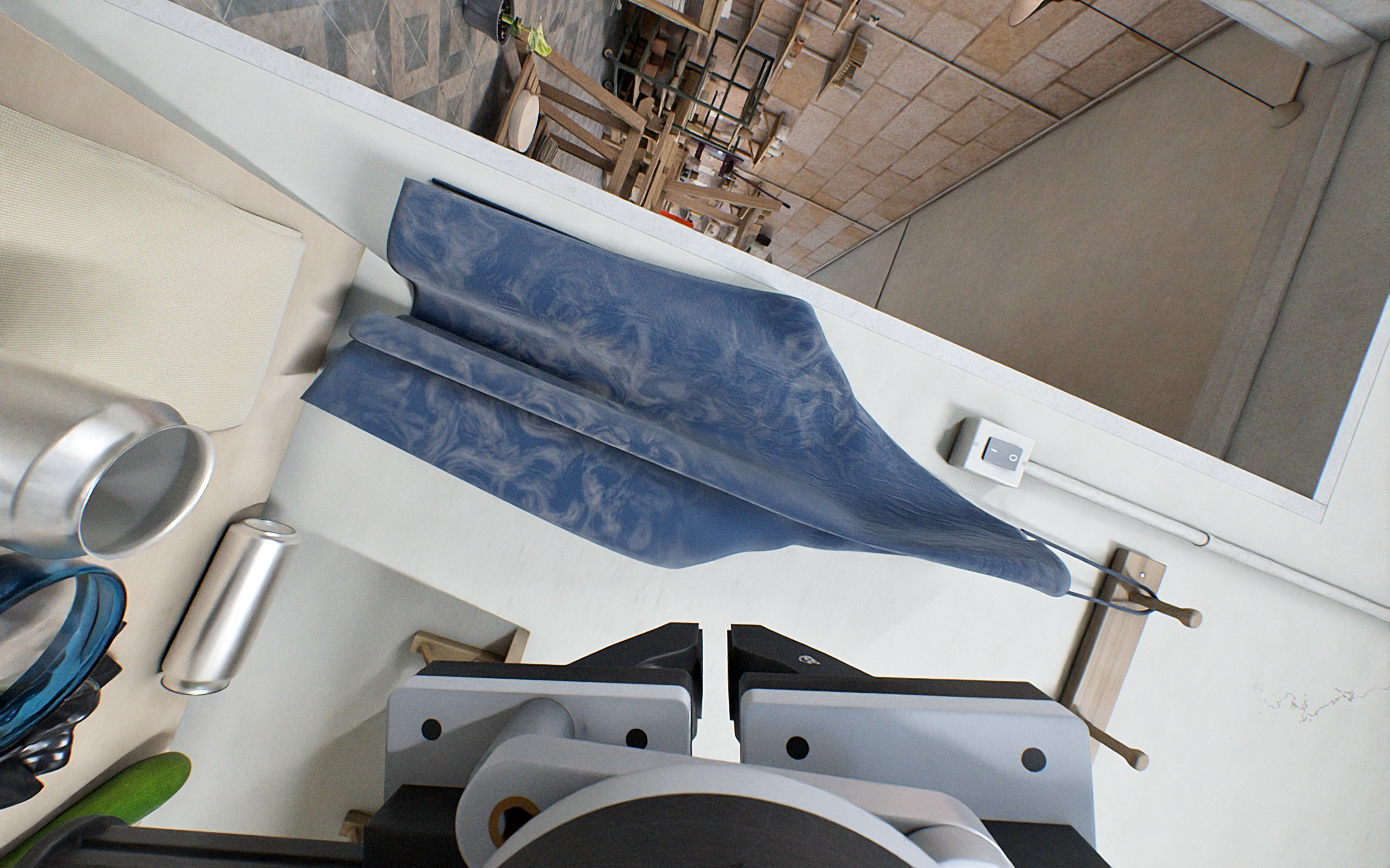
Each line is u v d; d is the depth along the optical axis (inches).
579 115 161.25
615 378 24.71
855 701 2.67
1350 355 31.78
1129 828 30.36
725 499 22.99
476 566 25.36
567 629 26.01
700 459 21.96
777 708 2.64
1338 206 35.14
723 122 210.96
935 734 2.56
